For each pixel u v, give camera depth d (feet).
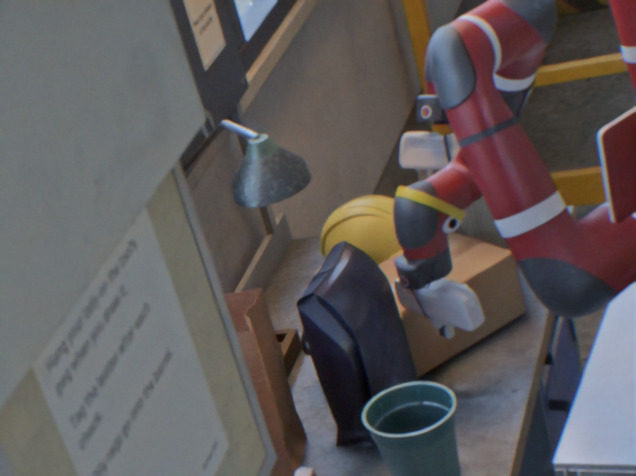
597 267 6.976
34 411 2.791
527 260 7.059
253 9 11.706
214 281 3.603
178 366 3.388
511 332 9.011
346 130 13.255
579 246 6.973
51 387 2.850
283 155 8.068
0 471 2.659
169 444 3.319
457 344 8.959
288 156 8.083
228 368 3.663
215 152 10.176
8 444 2.699
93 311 3.026
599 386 8.019
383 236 9.916
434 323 8.557
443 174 8.133
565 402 9.432
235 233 10.712
